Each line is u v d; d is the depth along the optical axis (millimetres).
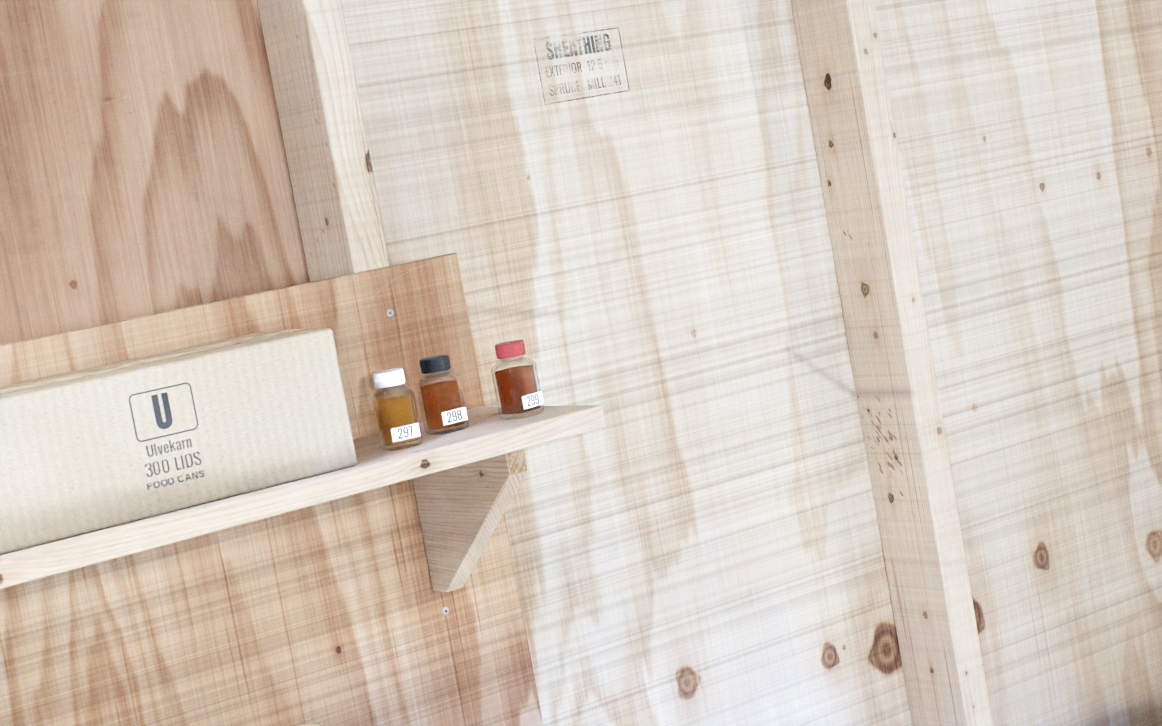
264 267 2044
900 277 2364
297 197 2055
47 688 1811
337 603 1962
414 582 2007
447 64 2160
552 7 2231
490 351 2178
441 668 2020
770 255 2380
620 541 2259
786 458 2384
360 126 2005
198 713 1885
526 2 2213
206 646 1891
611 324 2261
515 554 2188
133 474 1680
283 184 2057
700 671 2312
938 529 2384
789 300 2393
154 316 1873
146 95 1983
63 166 1938
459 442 1815
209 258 2013
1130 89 2702
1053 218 2622
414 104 2138
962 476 2528
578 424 1880
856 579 2435
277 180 2054
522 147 2206
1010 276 2580
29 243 1919
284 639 1932
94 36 1957
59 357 1825
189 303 2001
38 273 1923
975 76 2557
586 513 2237
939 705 2430
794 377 2394
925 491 2382
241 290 2030
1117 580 2666
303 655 1942
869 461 2444
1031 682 2581
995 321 2564
